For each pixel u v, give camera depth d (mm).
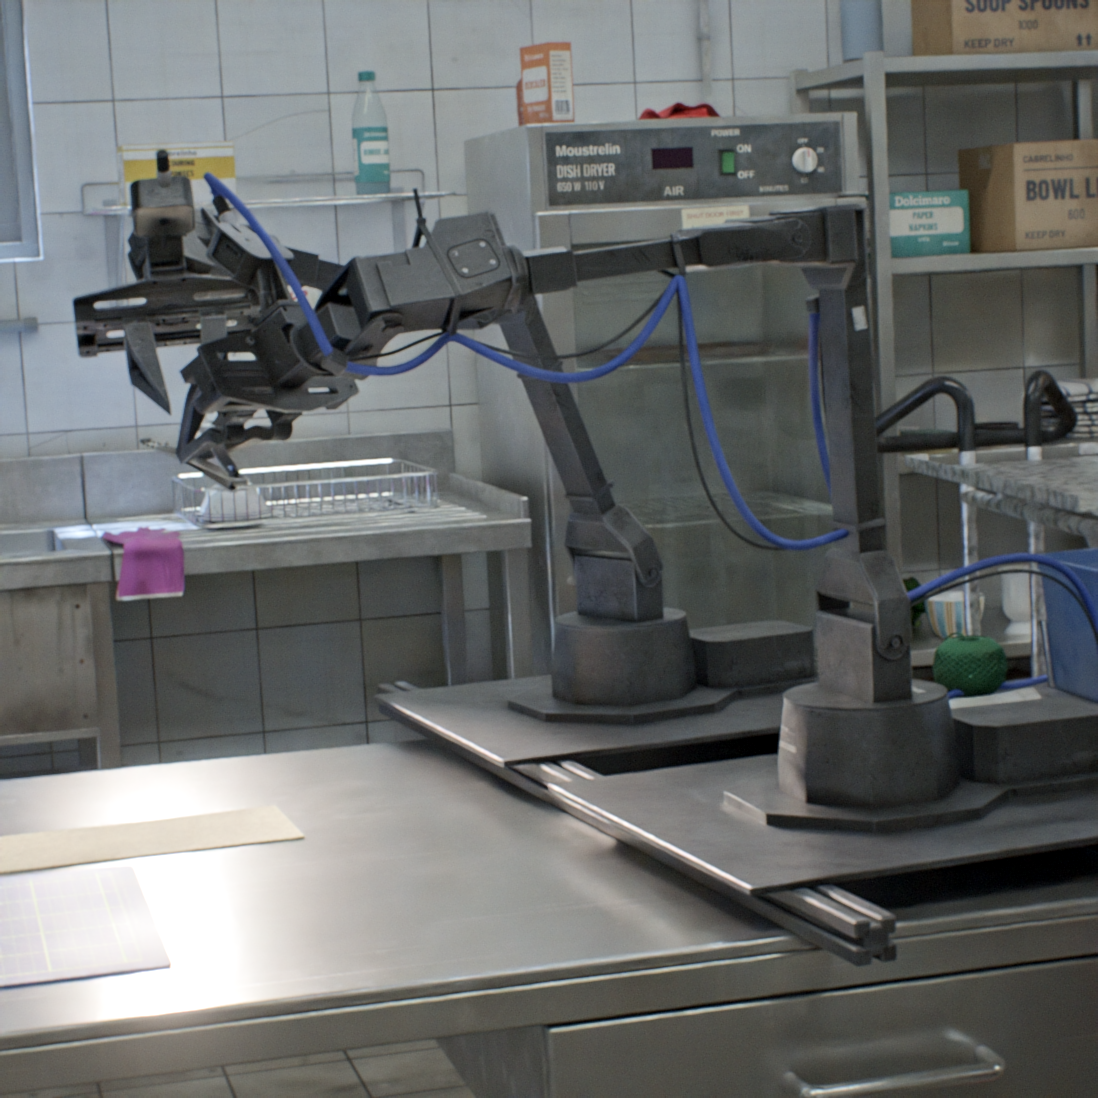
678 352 4452
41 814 2156
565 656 2305
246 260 1755
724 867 1703
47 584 3990
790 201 4309
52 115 4544
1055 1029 1718
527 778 2142
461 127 4736
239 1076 3976
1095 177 4668
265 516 4239
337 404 1829
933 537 5065
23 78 4593
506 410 4511
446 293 1707
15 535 4417
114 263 4595
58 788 2262
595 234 4227
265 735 4759
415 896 1812
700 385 1733
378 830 2029
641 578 2283
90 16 4544
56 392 4596
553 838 1970
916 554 5060
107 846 2012
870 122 4460
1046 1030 1716
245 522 4184
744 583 4879
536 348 2230
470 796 2140
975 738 1879
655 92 4825
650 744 2149
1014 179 4617
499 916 1746
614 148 4255
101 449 4627
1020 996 1709
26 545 4423
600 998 1631
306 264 2075
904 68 4465
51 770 4453
